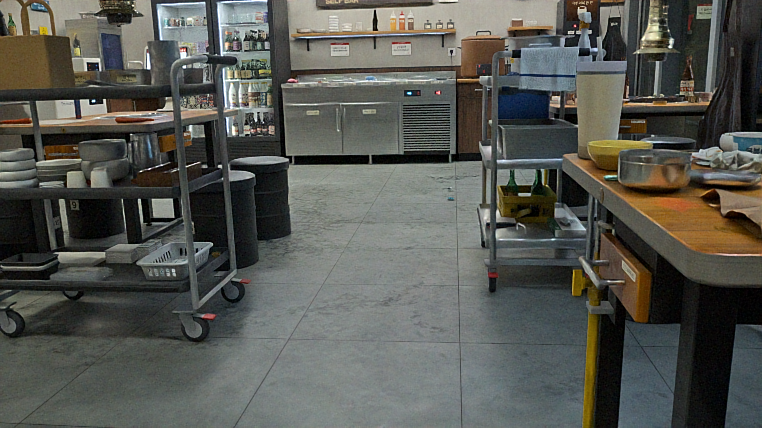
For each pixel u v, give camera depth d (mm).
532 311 2407
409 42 6952
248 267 3062
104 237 3728
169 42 2103
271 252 3318
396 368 1965
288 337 2221
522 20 6618
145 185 2162
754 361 1947
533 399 1757
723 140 1288
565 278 2783
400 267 3003
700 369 783
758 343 2074
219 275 2539
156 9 6536
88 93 2016
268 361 2035
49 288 2181
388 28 6954
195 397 1813
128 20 3212
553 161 2493
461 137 6548
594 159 1151
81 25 6330
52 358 2092
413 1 6834
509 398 1766
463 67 6525
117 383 1908
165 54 2101
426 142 6458
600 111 1247
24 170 2189
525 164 2508
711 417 796
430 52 6964
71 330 2328
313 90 6461
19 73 2075
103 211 3714
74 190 2097
